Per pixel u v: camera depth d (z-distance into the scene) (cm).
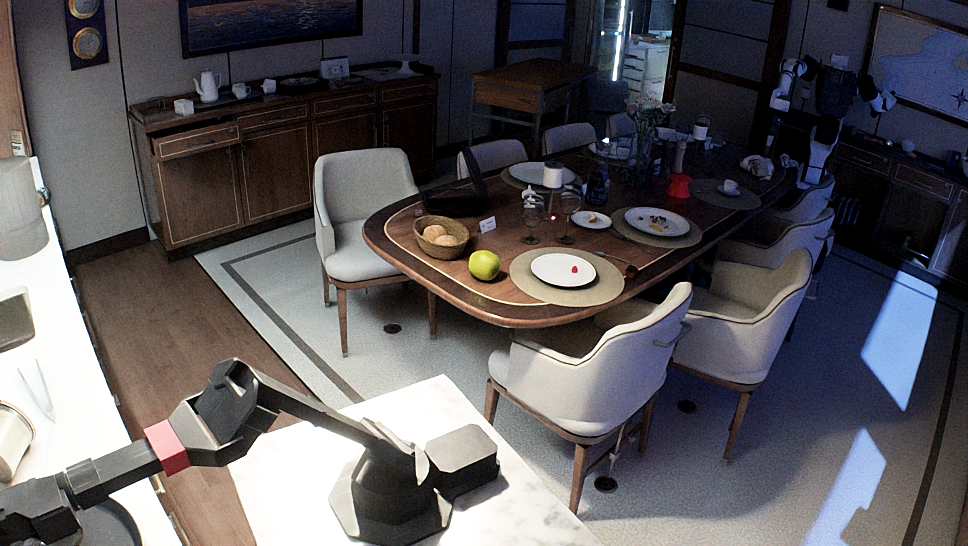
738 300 229.8
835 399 246.2
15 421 79.6
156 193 297.8
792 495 196.3
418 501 85.9
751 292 225.1
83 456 86.1
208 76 314.1
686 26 469.2
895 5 336.2
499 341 279.9
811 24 391.4
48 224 164.5
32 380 100.5
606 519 189.5
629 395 168.4
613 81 448.6
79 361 108.3
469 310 170.2
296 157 355.7
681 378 260.1
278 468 94.7
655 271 194.4
